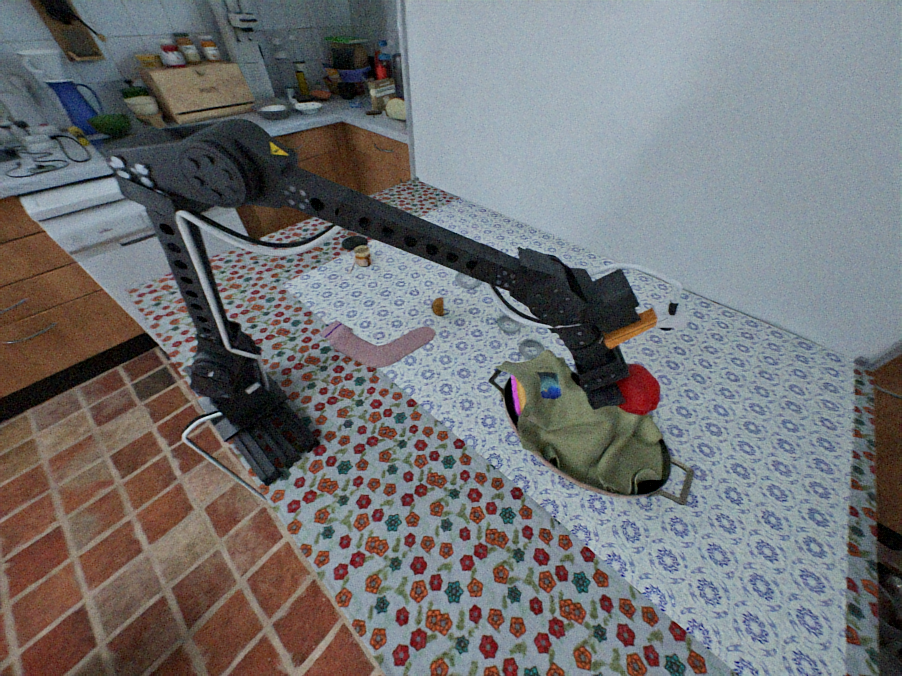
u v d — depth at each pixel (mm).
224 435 654
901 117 636
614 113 941
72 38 1414
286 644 999
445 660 468
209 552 1157
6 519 1211
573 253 1200
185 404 1556
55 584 1085
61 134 1473
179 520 1222
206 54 1685
